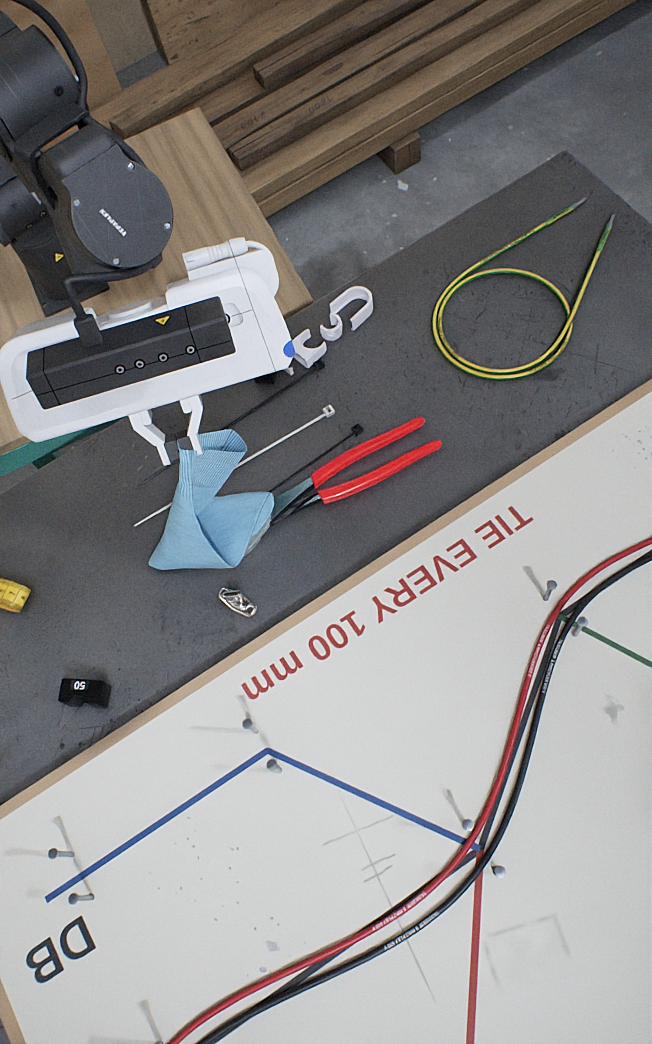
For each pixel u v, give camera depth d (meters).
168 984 0.556
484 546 0.648
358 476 0.705
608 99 2.027
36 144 0.468
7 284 0.927
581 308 0.742
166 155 0.975
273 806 0.592
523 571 0.636
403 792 0.584
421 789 0.583
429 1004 0.531
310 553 0.683
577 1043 0.513
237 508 0.687
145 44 2.284
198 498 0.656
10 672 0.676
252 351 0.564
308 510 0.699
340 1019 0.535
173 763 0.613
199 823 0.594
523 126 2.028
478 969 0.535
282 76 1.956
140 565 0.699
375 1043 0.527
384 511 0.689
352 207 1.998
